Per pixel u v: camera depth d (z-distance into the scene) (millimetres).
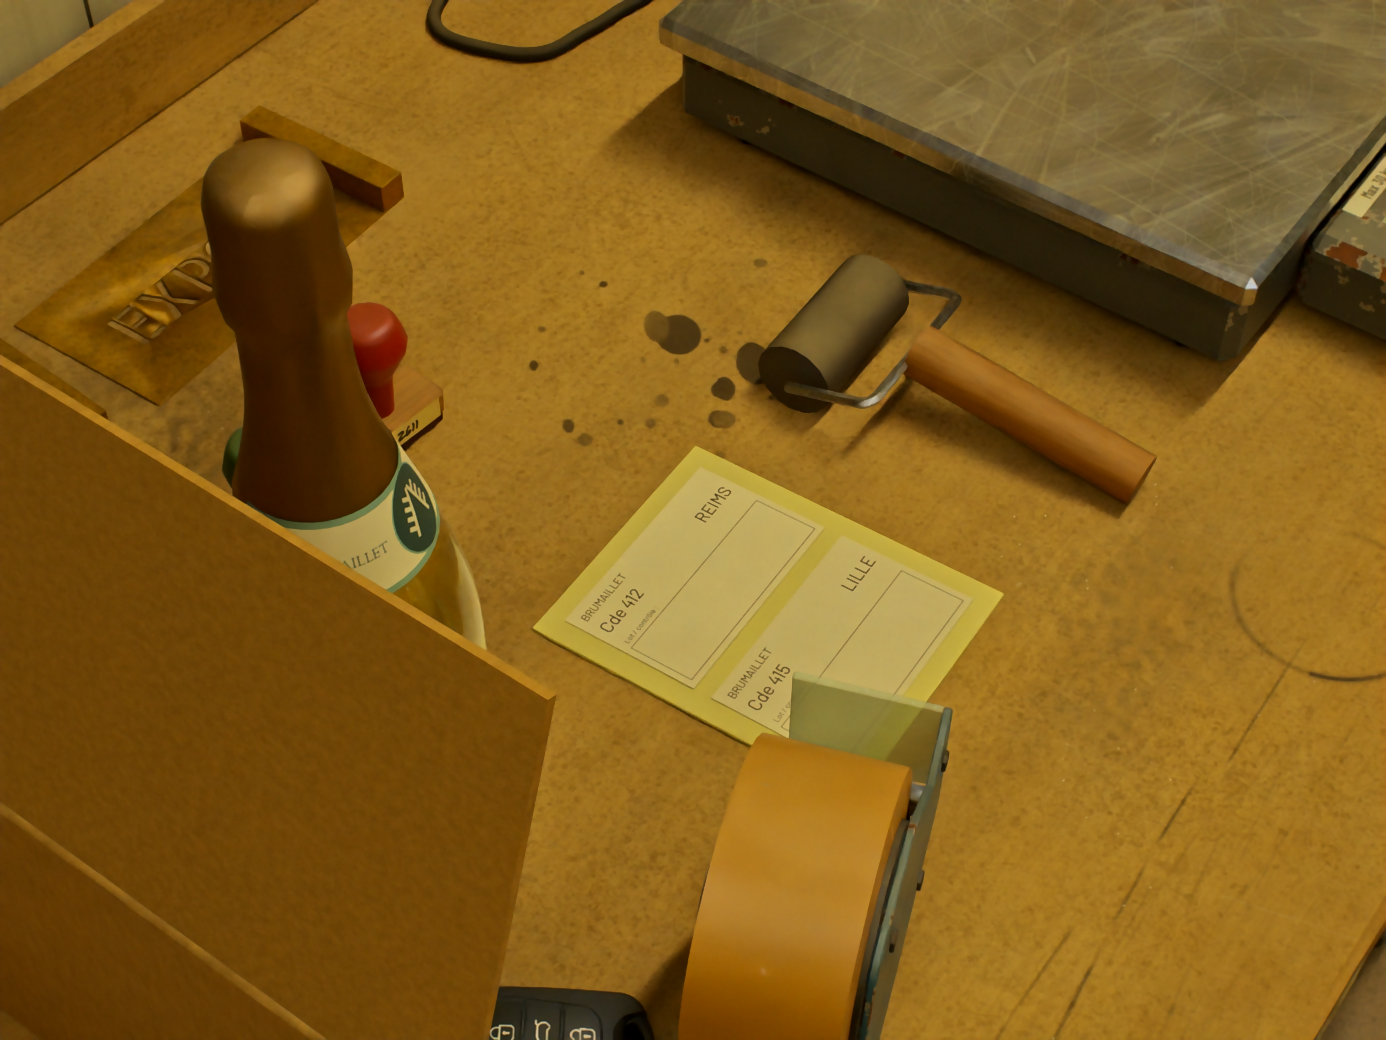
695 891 795
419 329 988
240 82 1106
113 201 1046
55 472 525
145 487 507
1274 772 830
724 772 830
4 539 548
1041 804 820
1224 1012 763
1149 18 1018
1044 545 904
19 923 665
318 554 482
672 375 969
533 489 924
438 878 500
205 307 996
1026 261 984
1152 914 789
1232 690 855
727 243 1027
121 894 584
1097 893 795
